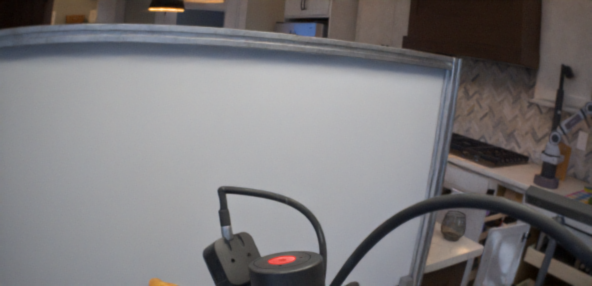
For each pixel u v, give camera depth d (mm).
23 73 562
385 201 989
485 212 2068
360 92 878
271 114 798
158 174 724
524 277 2509
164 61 680
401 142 966
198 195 770
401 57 877
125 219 714
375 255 1022
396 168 979
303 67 804
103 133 660
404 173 995
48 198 634
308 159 861
